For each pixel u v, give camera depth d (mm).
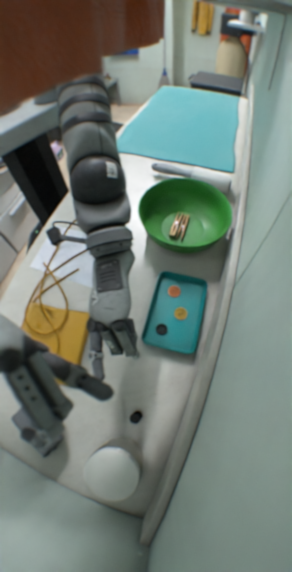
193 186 512
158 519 223
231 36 982
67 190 1210
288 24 204
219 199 487
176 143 678
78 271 488
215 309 406
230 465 132
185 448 269
